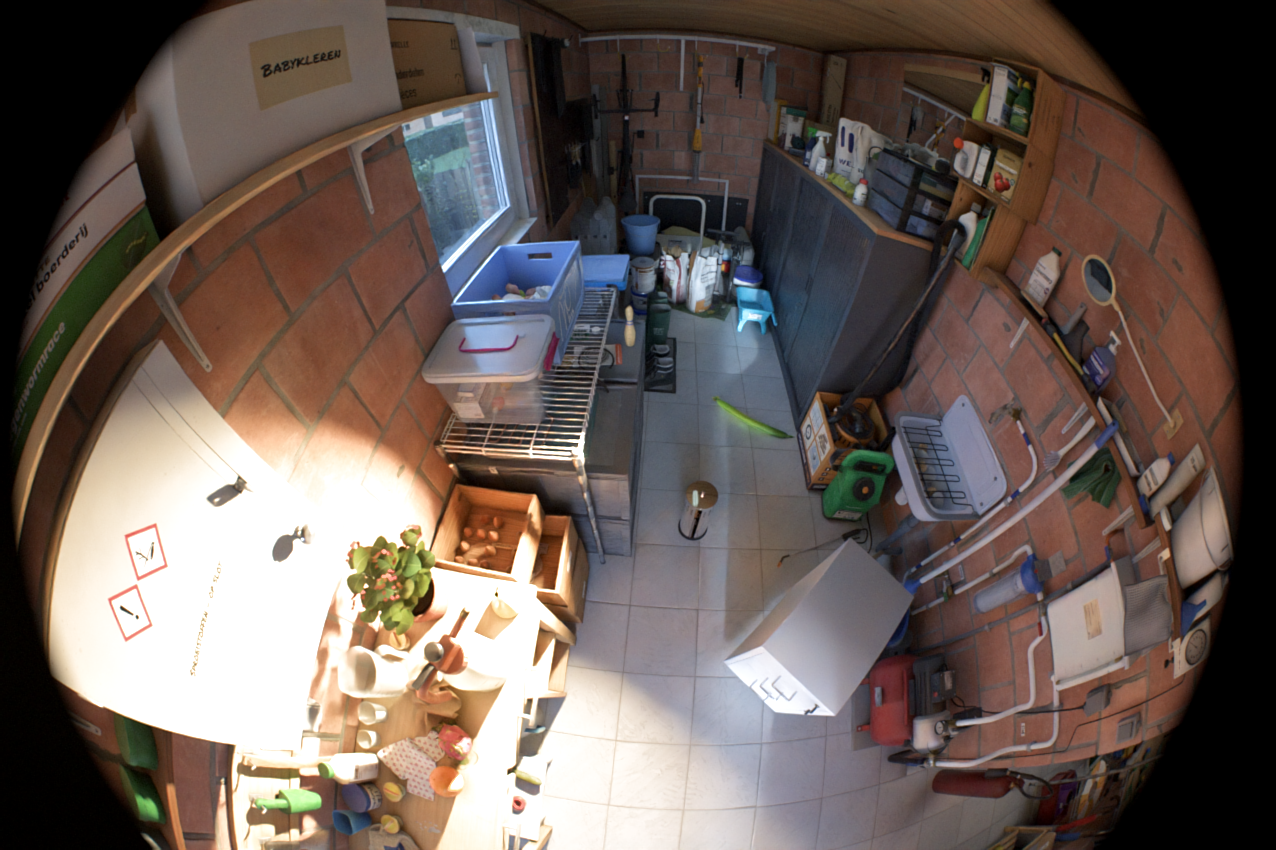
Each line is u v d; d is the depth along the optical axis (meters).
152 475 0.167
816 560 1.727
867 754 1.118
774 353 2.646
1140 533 0.278
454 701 0.685
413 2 0.375
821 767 1.126
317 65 0.165
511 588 0.866
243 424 0.424
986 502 1.023
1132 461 0.312
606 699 1.398
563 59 1.549
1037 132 0.338
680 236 2.788
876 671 1.195
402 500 0.946
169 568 0.178
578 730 1.314
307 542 0.399
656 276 3.037
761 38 1.694
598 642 1.551
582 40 1.704
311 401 0.593
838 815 0.957
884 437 1.721
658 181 3.046
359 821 0.426
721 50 1.878
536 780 0.981
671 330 2.812
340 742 0.551
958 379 1.232
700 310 2.905
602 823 1.052
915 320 1.320
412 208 0.798
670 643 1.539
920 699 0.920
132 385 0.132
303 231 0.471
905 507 1.629
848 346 1.633
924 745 0.787
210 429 0.254
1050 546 0.663
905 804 0.896
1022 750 0.456
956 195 0.863
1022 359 0.828
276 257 0.426
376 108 0.301
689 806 1.090
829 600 1.048
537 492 1.355
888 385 1.761
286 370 0.514
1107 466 0.444
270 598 0.337
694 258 2.571
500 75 1.101
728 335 2.770
